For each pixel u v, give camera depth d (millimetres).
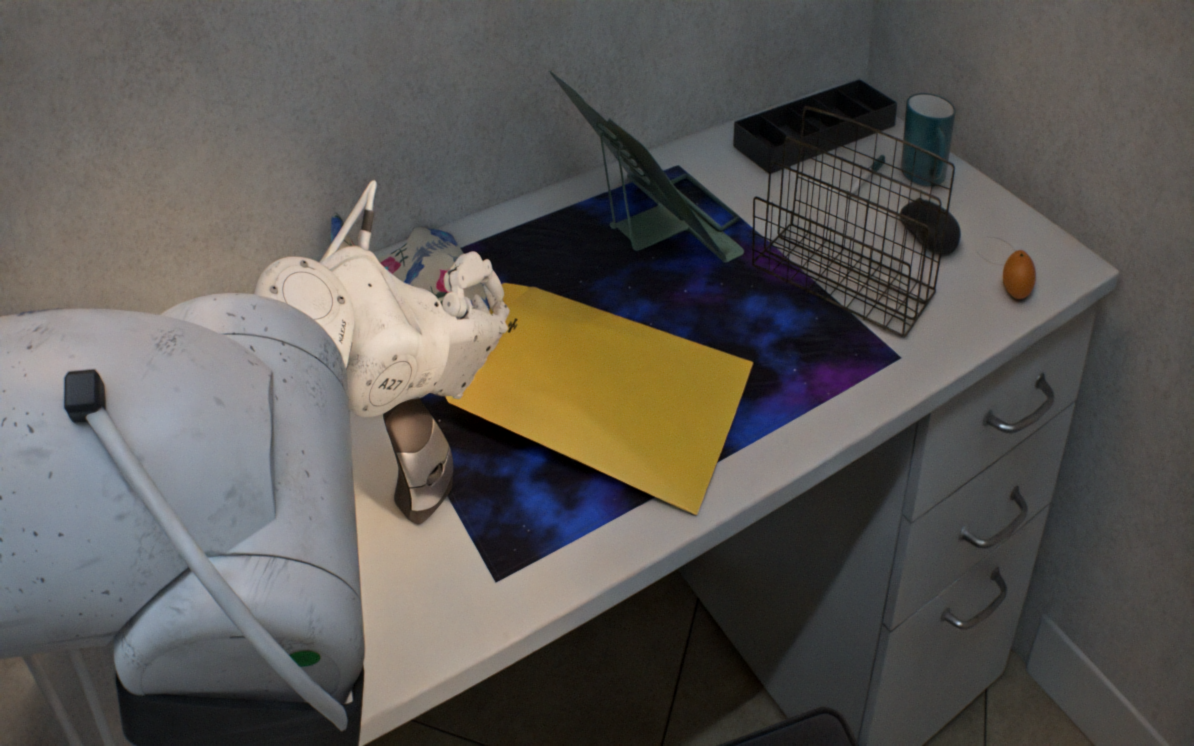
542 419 1099
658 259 1380
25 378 281
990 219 1447
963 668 1620
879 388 1172
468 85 1403
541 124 1495
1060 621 1694
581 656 1873
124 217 1199
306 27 1240
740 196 1501
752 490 1058
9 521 271
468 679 913
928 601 1434
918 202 1290
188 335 319
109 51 1109
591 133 1551
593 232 1435
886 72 1789
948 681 1603
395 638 929
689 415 1121
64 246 1166
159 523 279
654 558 995
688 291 1324
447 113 1402
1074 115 1429
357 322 797
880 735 1529
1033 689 1757
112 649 1428
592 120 1411
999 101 1563
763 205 1481
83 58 1093
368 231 837
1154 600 1478
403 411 1012
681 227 1436
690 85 1619
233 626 299
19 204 1111
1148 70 1281
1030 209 1468
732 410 1144
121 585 289
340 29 1267
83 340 295
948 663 1571
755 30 1647
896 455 1294
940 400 1179
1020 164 1556
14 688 1350
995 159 1603
